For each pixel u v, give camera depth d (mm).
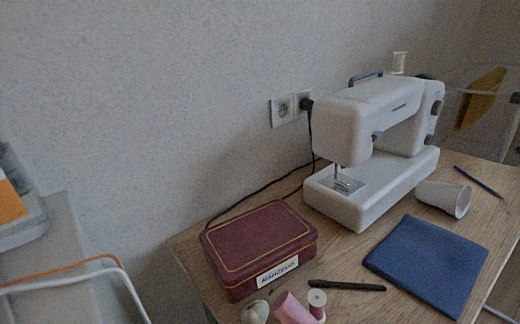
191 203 653
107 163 501
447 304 427
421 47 1129
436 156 719
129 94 485
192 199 651
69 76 423
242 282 443
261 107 691
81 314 249
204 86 572
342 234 588
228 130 650
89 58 431
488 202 639
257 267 449
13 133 403
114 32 440
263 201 717
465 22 1331
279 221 540
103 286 421
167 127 551
